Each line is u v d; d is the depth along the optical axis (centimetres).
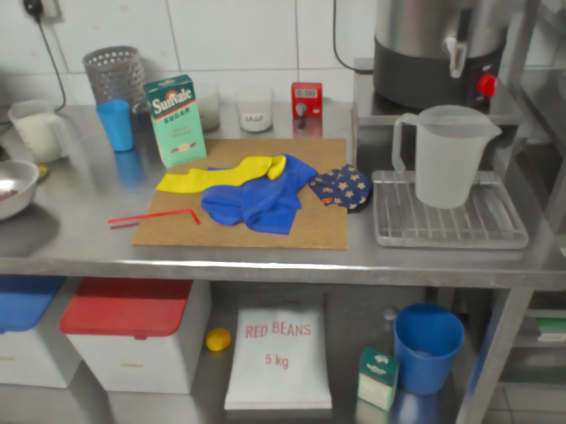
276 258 77.9
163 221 86.4
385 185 91.6
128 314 115.7
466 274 74.2
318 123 113.5
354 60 110.8
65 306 129.3
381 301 153.4
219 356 140.2
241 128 113.5
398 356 122.9
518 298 80.8
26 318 116.3
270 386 125.1
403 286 163.0
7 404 131.2
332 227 82.6
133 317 114.9
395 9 79.9
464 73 81.5
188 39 116.1
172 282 123.5
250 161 94.0
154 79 123.4
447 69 81.0
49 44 119.9
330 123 113.2
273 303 144.3
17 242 84.5
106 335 112.0
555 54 110.9
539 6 101.3
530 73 110.8
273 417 124.6
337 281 77.7
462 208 84.9
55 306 124.2
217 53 117.7
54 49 120.6
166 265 78.8
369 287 158.4
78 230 86.3
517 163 113.7
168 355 117.3
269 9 110.1
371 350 118.6
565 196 87.5
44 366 126.1
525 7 103.4
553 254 75.3
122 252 81.0
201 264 78.1
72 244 83.3
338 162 98.8
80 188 97.0
